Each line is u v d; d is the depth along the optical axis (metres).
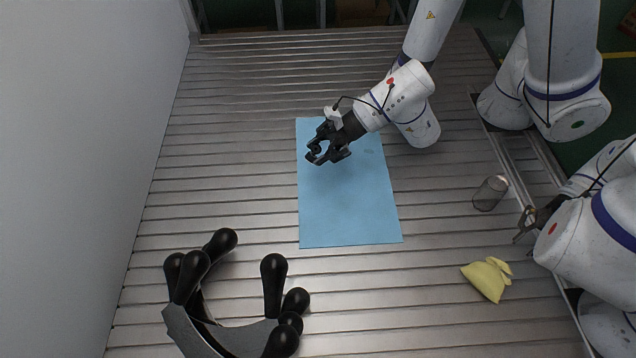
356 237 0.931
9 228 0.550
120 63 0.913
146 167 1.027
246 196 1.019
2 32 0.556
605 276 0.595
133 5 1.001
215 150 1.127
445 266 0.893
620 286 0.590
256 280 0.881
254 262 0.909
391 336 0.787
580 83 0.764
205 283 0.878
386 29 1.536
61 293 0.655
